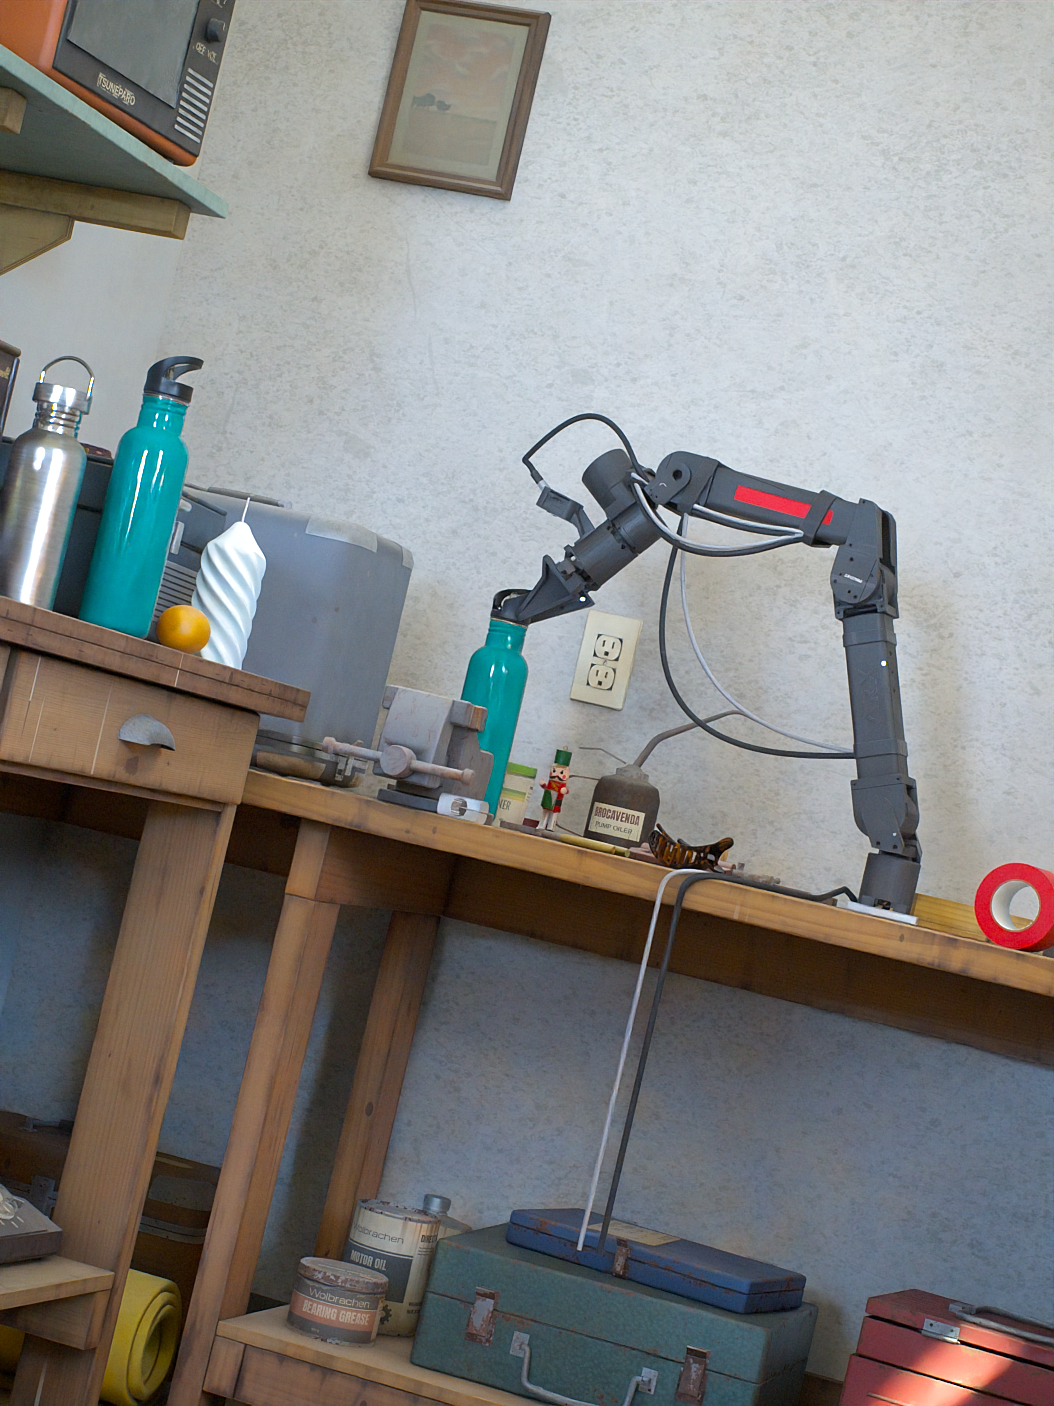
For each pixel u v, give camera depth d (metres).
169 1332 3.601
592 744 3.976
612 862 3.353
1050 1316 3.743
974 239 3.902
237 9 4.220
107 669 2.980
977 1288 3.771
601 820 3.766
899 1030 3.829
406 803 3.475
